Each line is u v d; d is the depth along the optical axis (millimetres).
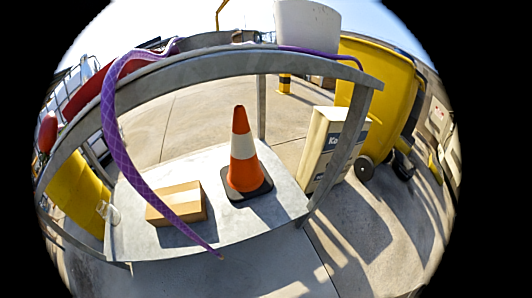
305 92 1839
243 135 379
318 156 508
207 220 454
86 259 314
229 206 488
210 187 547
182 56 59
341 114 420
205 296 385
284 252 512
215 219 456
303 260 475
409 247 299
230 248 540
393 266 288
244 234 417
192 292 392
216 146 998
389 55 201
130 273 391
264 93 551
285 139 1014
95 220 409
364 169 656
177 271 453
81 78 126
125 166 58
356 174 732
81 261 272
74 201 271
